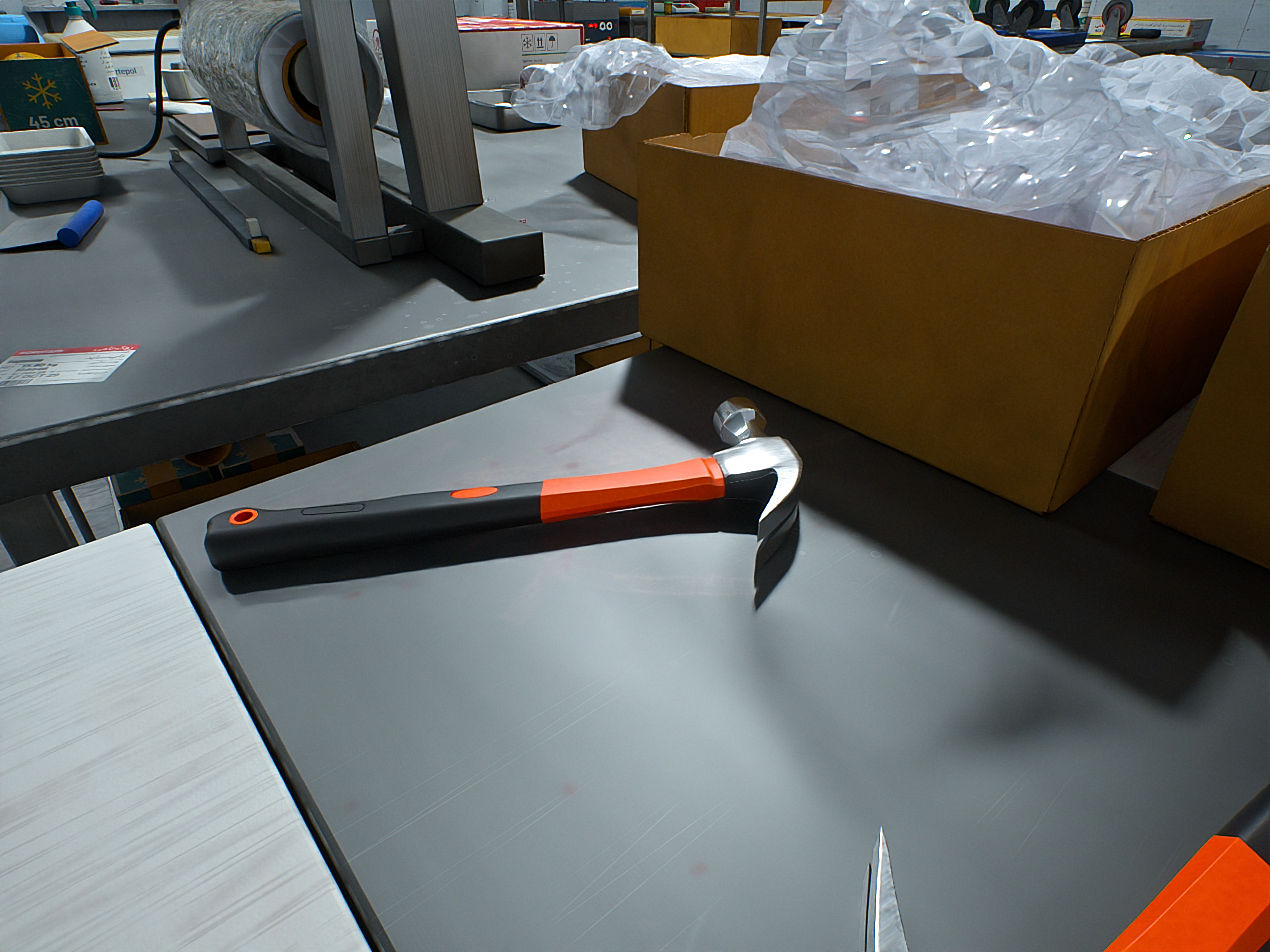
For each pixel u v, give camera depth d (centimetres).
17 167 107.5
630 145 110.1
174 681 35.5
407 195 94.1
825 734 33.0
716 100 94.3
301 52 79.5
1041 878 27.7
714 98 94.1
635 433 54.9
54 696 34.7
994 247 42.6
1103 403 44.0
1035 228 40.6
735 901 27.0
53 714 33.9
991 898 27.1
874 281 49.2
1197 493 43.4
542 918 26.5
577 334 79.0
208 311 75.0
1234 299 53.9
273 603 39.9
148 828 29.3
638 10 695.9
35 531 61.5
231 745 32.5
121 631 38.2
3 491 55.5
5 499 55.8
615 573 42.0
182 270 85.5
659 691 35.0
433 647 37.3
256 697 34.7
